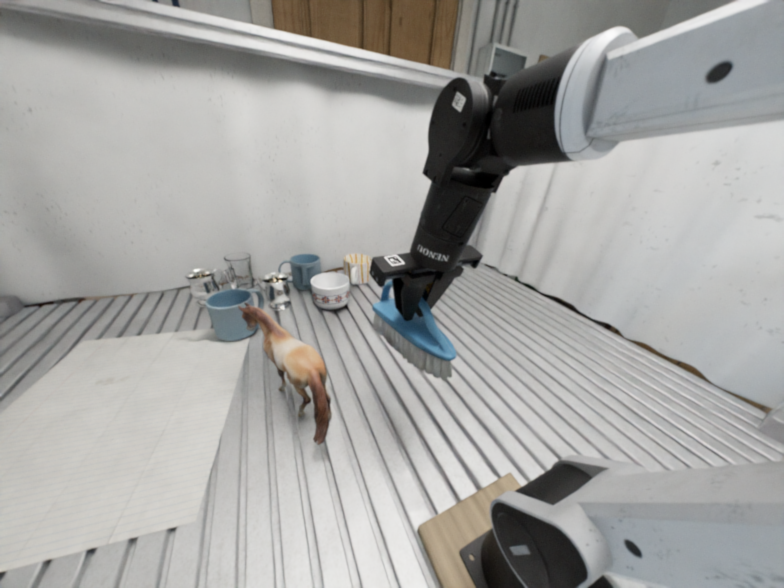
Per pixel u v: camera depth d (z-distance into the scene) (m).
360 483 0.350
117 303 0.664
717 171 0.506
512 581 0.219
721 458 0.405
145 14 0.481
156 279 0.716
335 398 0.467
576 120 0.132
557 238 0.803
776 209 0.452
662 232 0.596
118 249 0.655
